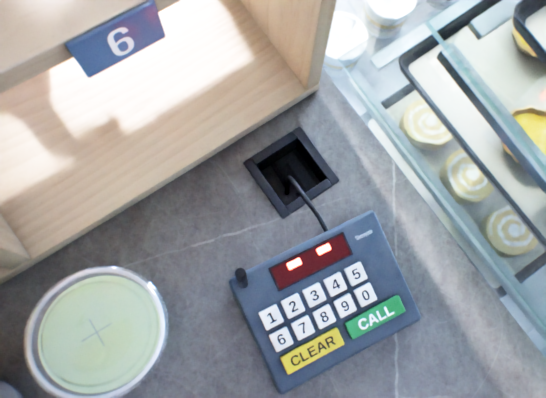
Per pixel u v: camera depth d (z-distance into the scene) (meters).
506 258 0.859
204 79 0.617
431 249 0.617
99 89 0.602
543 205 0.653
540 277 0.862
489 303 0.610
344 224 0.569
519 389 0.593
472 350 0.597
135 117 0.599
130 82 0.607
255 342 0.576
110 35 0.328
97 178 0.580
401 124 0.877
